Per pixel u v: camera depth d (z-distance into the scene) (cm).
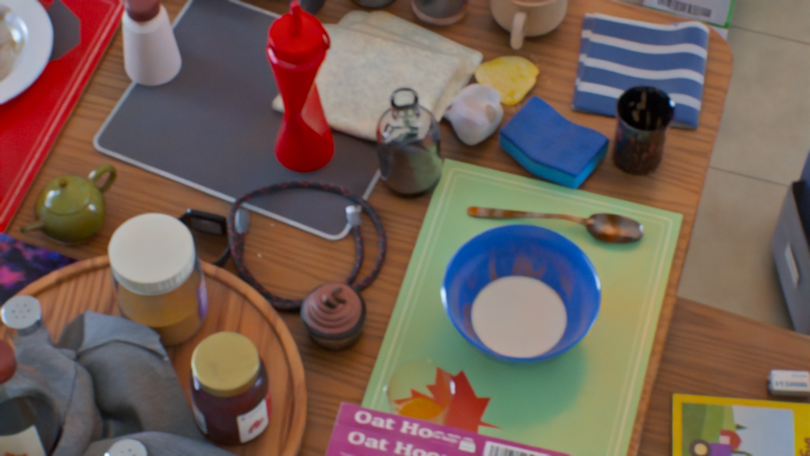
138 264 156.8
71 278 169.7
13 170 180.7
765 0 295.4
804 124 280.1
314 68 167.8
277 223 177.6
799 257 246.0
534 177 181.1
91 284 169.3
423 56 189.3
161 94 186.9
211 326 166.6
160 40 182.9
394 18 193.1
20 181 179.9
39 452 150.8
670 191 180.2
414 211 178.6
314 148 178.2
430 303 171.7
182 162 181.6
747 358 203.2
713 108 186.5
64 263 174.6
